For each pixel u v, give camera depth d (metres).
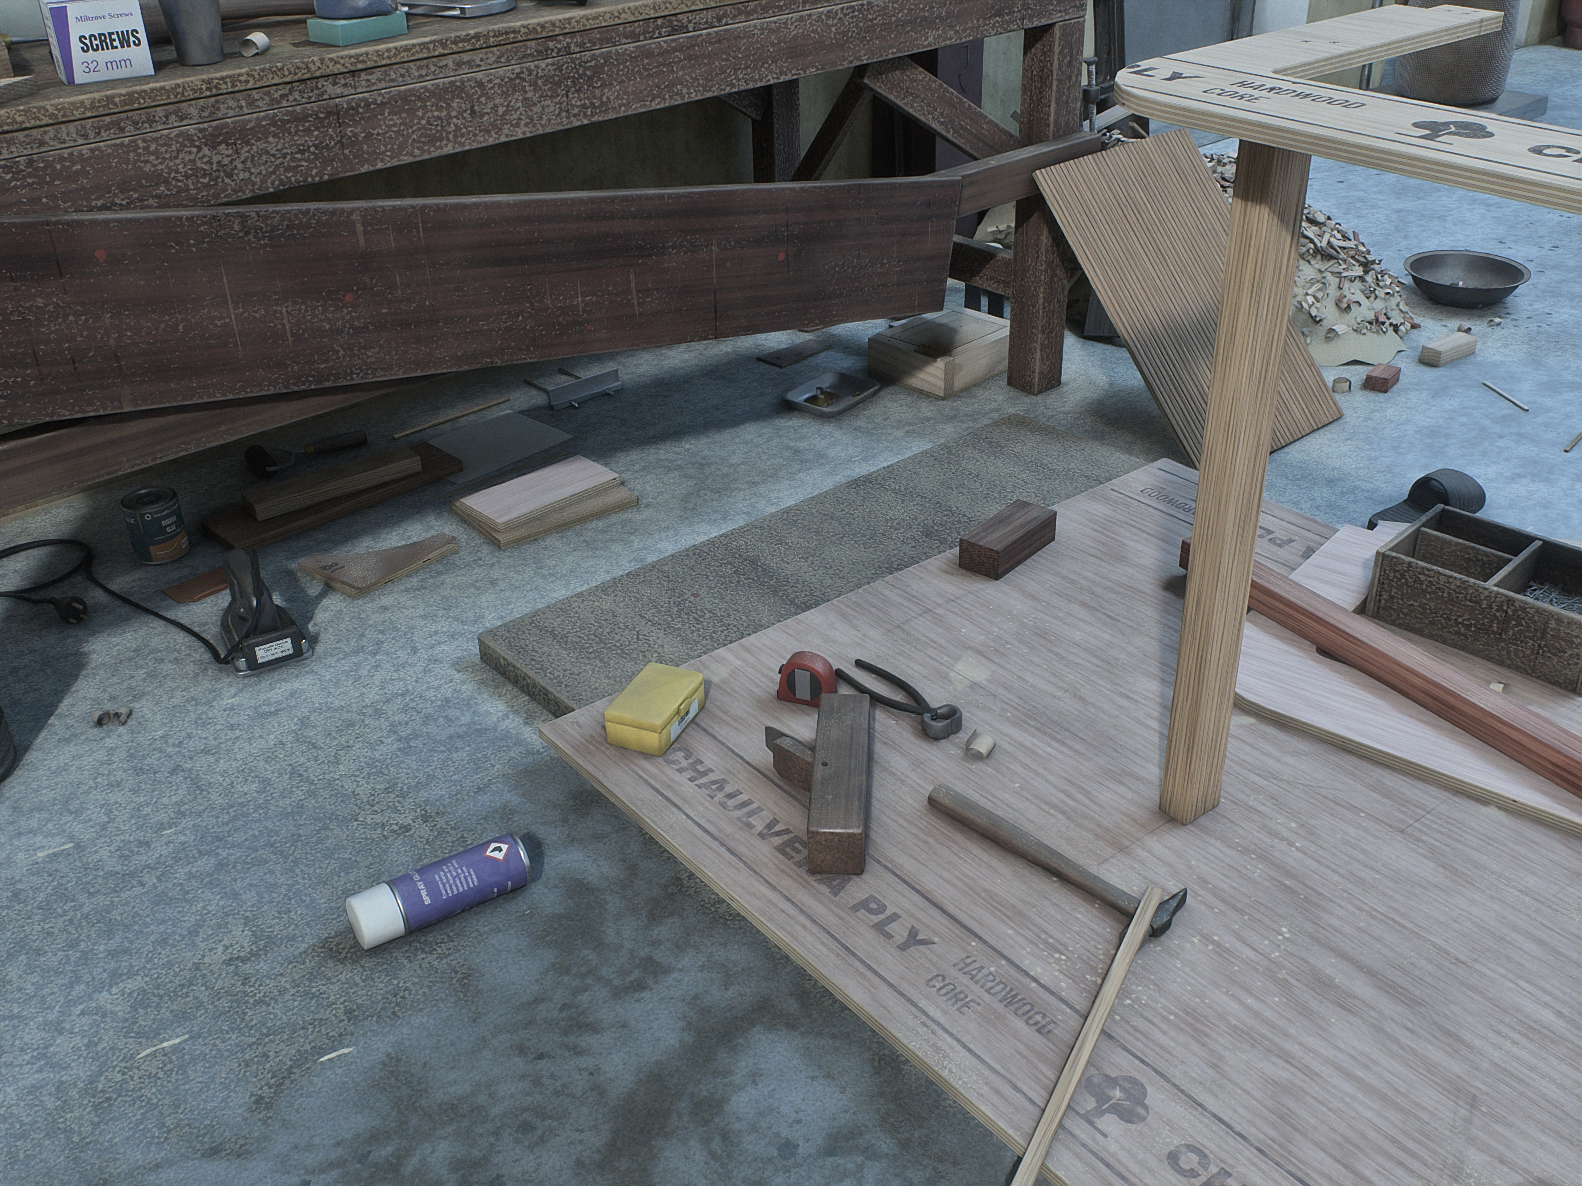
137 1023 1.660
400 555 2.508
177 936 1.775
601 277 2.169
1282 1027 1.526
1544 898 1.676
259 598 2.182
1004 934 1.649
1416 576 2.103
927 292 2.622
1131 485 2.552
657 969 1.710
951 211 2.587
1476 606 2.057
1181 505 2.486
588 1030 1.635
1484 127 1.265
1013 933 1.650
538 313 2.122
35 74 1.808
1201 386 2.751
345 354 1.954
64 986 1.711
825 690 2.000
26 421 1.728
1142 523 2.437
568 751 1.953
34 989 1.708
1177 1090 1.462
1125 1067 1.488
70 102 1.696
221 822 1.953
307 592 2.449
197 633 2.350
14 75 1.806
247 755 2.076
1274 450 2.804
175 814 1.970
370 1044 1.626
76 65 1.744
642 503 2.686
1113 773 1.885
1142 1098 1.455
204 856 1.897
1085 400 3.019
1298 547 2.358
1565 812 1.772
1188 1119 1.432
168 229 1.753
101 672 2.262
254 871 1.870
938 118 2.635
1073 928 1.654
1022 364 3.037
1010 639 2.153
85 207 1.750
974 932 1.652
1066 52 2.731
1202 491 1.607
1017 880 1.723
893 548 2.425
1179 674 1.722
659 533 2.590
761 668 2.106
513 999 1.676
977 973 1.601
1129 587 2.268
